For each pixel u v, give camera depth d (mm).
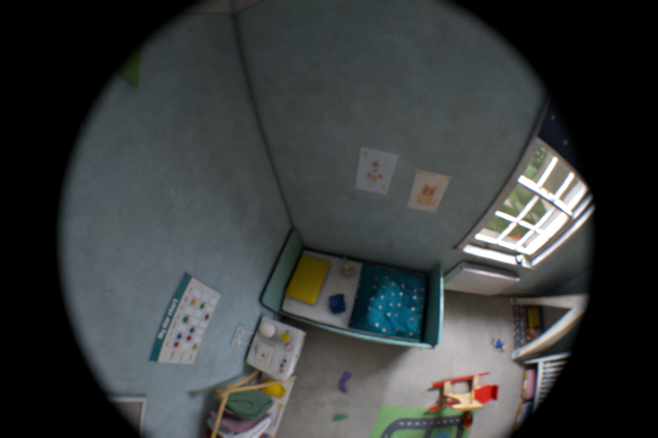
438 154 676
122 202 263
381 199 1060
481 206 783
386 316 1337
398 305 1394
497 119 379
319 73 528
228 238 824
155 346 374
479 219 858
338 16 279
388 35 310
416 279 1472
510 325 1197
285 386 1207
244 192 876
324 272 1604
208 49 294
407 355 1353
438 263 1355
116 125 157
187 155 469
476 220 880
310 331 1611
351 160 893
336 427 977
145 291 372
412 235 1239
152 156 328
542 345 626
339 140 809
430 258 1402
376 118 651
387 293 1364
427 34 246
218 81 439
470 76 307
